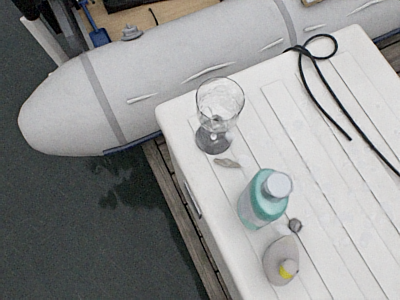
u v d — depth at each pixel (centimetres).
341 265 59.6
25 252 154.8
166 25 104.9
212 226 61.7
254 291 58.0
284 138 67.2
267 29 103.5
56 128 97.2
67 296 149.6
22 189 163.8
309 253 60.0
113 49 100.1
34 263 153.5
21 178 165.5
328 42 74.7
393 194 63.9
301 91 70.6
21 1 105.6
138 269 153.8
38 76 183.3
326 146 66.9
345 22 110.1
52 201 162.4
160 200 164.0
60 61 137.9
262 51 104.2
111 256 155.2
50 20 110.6
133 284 151.8
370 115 69.0
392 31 122.2
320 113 68.9
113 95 95.5
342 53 73.5
